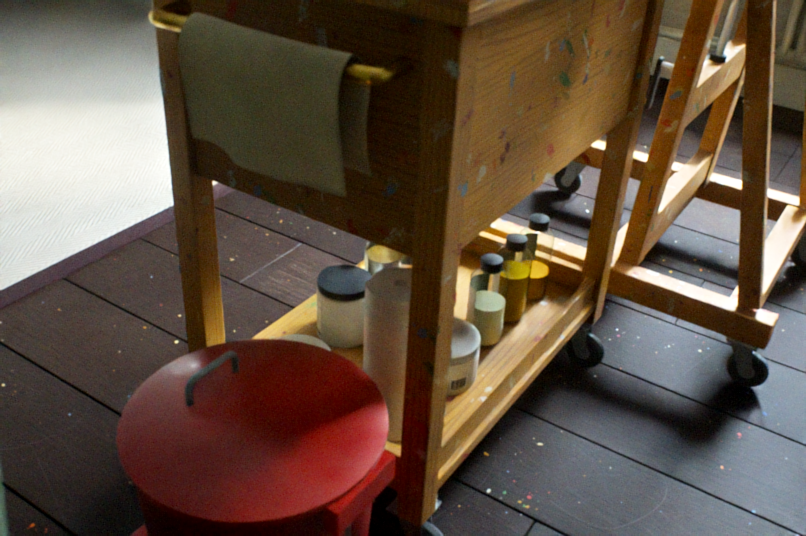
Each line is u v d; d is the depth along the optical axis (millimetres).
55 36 3131
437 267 936
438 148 868
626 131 1371
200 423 891
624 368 1628
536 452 1426
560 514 1314
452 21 783
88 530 1244
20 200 2065
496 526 1288
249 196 2148
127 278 1810
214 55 883
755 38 1332
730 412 1533
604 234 1473
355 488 852
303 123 861
